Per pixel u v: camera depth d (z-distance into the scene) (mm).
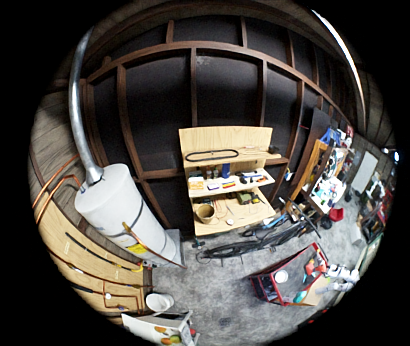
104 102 507
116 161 835
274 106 881
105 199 333
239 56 564
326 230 1265
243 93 778
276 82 736
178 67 567
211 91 732
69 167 305
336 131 986
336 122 1054
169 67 549
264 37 424
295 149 1257
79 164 434
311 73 635
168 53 457
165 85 627
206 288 885
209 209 888
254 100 826
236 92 766
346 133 1331
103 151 715
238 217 911
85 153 300
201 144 854
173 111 760
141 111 685
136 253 557
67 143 267
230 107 833
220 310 520
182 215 1473
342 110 963
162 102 697
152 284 787
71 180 320
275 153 808
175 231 1383
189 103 754
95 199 306
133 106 639
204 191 833
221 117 869
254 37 437
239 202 1068
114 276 315
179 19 245
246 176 961
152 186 1094
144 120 732
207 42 422
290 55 489
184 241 1618
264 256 1290
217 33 412
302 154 1354
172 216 1449
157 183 1088
